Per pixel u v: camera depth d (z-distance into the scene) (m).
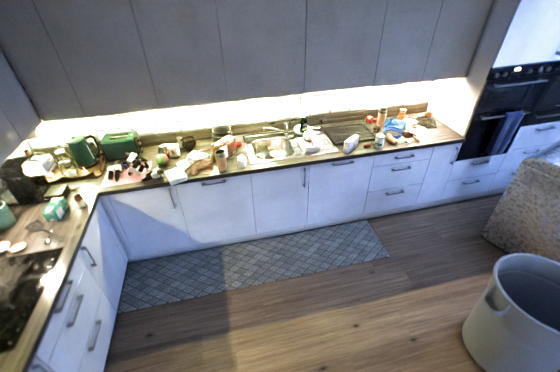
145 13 1.836
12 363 1.292
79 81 1.971
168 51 1.986
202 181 2.392
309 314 2.376
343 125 2.953
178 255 2.866
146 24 1.870
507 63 2.390
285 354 2.138
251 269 2.727
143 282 2.637
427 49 2.393
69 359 1.616
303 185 2.651
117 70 1.983
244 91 2.261
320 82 2.355
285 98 2.783
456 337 2.207
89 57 1.905
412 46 2.350
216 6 1.898
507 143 2.823
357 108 3.010
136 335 2.269
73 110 2.066
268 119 2.867
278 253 2.868
